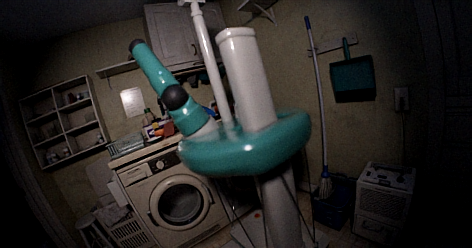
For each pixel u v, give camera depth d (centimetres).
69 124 103.5
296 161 144.5
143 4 115.4
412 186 50.1
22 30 58.1
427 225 55.5
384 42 58.6
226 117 71.0
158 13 117.7
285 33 105.8
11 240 73.2
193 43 137.4
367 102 77.8
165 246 99.4
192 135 58.6
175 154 104.7
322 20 80.6
